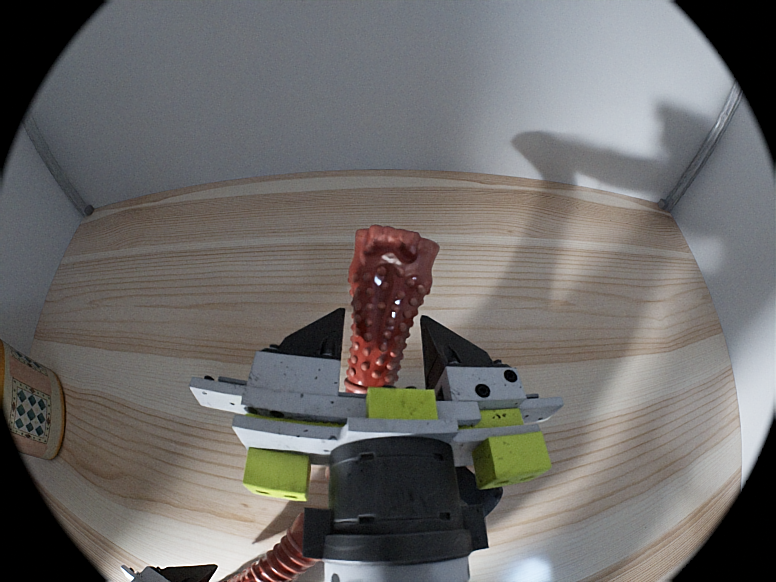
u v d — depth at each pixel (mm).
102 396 260
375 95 345
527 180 461
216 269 361
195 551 186
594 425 266
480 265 369
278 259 369
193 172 426
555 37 244
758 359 211
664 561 145
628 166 407
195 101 313
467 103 352
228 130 368
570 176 450
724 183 284
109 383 270
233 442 257
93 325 309
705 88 208
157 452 239
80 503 170
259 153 414
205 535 199
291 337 156
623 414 269
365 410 122
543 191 449
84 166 342
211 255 372
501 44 269
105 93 242
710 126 265
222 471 240
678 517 178
